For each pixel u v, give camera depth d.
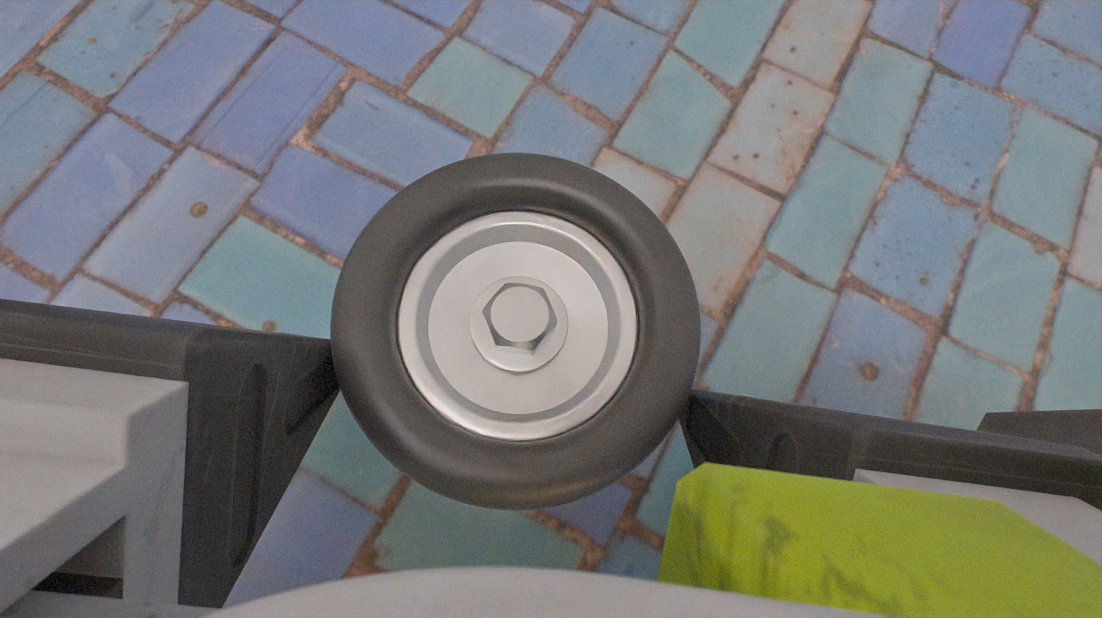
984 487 0.057
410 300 0.097
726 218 0.151
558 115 0.156
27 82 0.146
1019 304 0.151
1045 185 0.161
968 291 0.151
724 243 0.149
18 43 0.149
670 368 0.092
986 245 0.155
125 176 0.142
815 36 0.169
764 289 0.146
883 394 0.141
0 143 0.141
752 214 0.152
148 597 0.050
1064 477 0.058
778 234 0.151
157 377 0.052
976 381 0.144
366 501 0.126
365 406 0.087
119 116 0.146
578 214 0.101
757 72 0.164
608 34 0.164
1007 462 0.057
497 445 0.088
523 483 0.085
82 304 0.132
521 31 0.162
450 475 0.085
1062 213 0.159
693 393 0.105
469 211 0.101
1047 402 0.144
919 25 0.173
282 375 0.073
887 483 0.054
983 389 0.143
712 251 0.148
